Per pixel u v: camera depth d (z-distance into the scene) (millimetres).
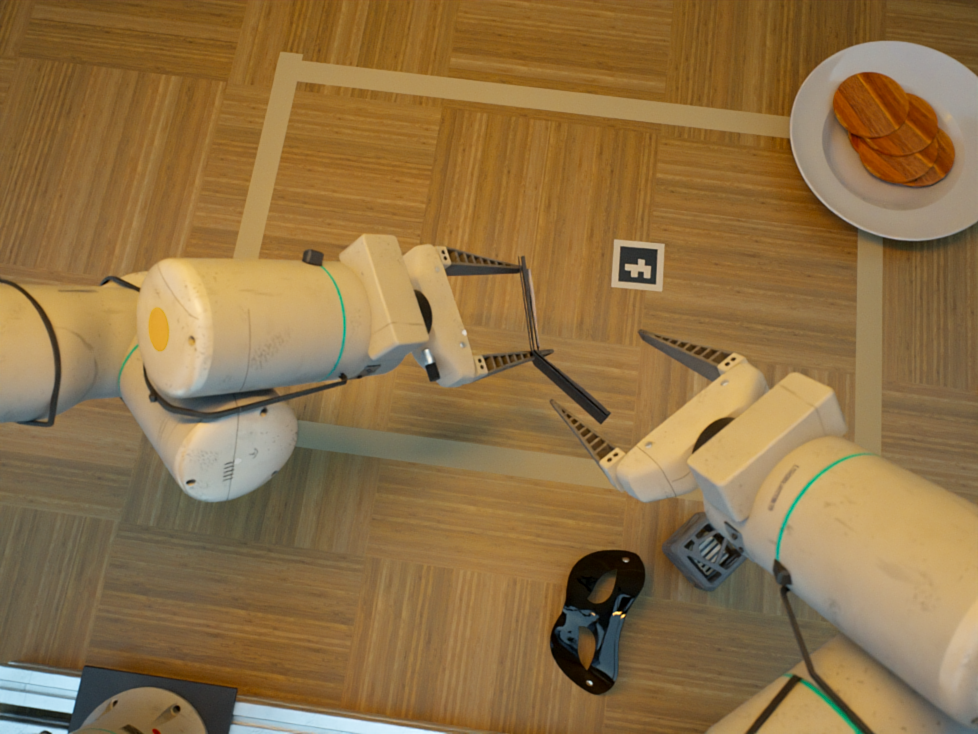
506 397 1007
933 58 1064
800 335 1026
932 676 359
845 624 409
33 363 537
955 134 1060
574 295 1040
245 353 520
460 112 1106
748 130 1098
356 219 1068
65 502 977
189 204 1074
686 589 950
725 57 1126
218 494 591
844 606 403
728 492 452
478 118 1104
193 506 976
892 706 410
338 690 923
